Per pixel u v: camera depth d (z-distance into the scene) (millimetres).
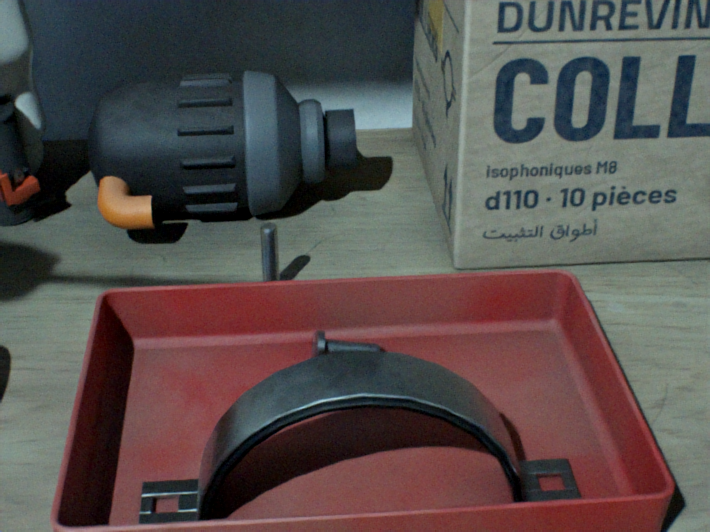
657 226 555
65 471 386
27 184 582
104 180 569
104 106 572
